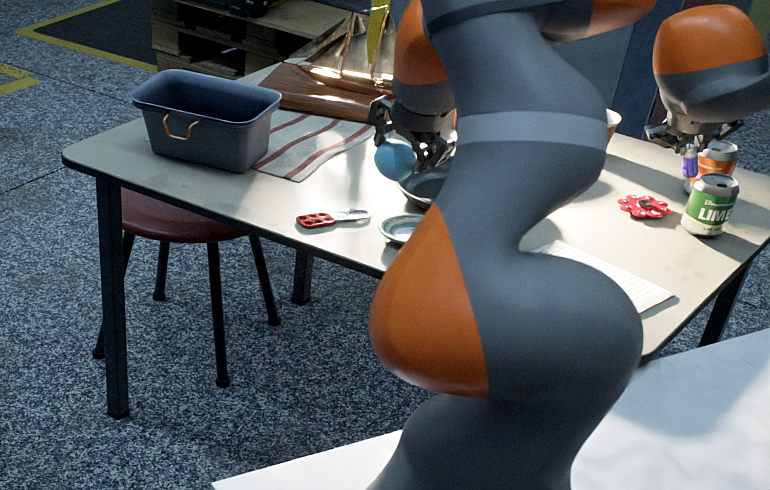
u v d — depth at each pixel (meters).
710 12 1.503
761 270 3.191
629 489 1.467
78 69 3.994
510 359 1.100
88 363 2.628
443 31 1.168
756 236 1.973
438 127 1.734
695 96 1.516
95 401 2.518
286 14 3.441
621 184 2.099
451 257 1.117
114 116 3.705
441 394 1.299
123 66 4.043
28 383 2.552
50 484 2.295
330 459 1.473
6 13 4.380
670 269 1.861
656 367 1.691
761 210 2.054
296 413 2.533
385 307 1.136
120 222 2.160
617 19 1.201
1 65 3.974
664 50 1.526
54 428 2.434
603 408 1.178
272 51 3.614
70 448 2.386
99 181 2.091
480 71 1.149
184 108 2.084
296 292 2.869
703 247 1.929
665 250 1.911
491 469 1.210
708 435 1.569
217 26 3.719
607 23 1.207
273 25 3.376
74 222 3.140
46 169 3.378
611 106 3.106
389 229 1.883
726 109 1.517
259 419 2.507
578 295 1.112
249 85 2.017
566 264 1.145
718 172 2.020
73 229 3.109
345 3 3.546
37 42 4.167
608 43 2.992
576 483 1.469
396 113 1.716
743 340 1.767
